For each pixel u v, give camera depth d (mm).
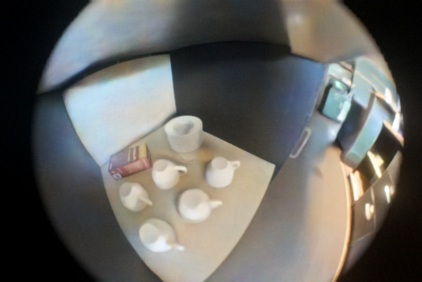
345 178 699
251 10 64
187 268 127
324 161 966
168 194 284
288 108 259
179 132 372
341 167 847
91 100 209
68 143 112
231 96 353
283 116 280
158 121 531
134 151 332
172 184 301
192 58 352
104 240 71
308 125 1677
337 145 1222
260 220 584
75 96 139
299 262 260
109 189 248
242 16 84
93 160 265
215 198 286
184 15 81
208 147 451
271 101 281
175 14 73
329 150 1124
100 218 113
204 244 183
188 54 351
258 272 288
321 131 1549
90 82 176
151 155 399
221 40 249
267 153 379
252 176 346
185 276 107
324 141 1298
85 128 216
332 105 1937
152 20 73
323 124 1819
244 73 284
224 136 472
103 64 189
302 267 214
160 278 87
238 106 358
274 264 312
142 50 240
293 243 399
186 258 149
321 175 812
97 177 232
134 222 194
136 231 175
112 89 270
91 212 95
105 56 129
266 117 316
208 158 405
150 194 274
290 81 218
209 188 311
